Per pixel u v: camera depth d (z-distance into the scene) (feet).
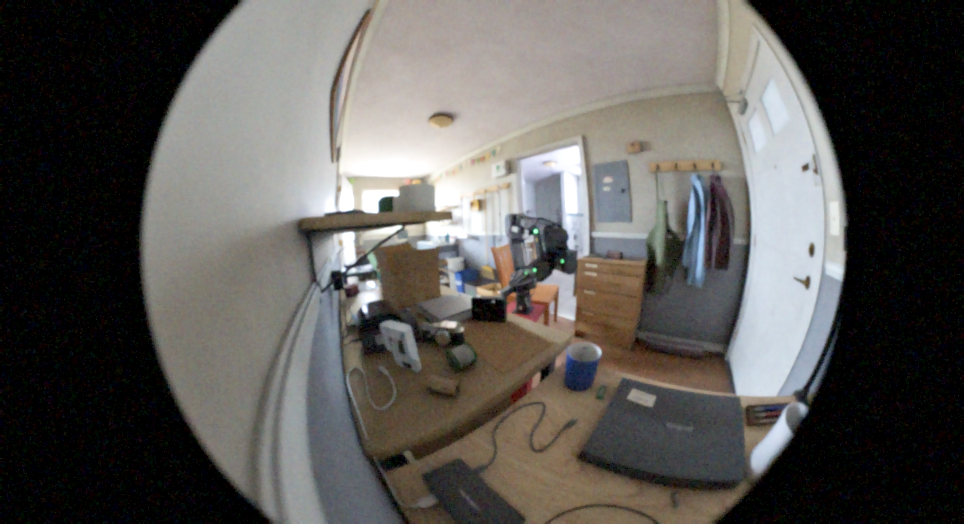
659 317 4.592
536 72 4.039
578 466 0.562
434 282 2.959
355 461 0.358
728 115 2.024
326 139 1.557
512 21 2.285
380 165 10.728
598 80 3.961
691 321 3.759
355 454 0.411
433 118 6.227
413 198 1.263
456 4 1.760
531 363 1.435
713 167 2.910
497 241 9.779
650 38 1.778
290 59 0.191
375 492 0.279
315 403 0.363
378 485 0.359
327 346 0.921
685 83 2.627
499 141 8.876
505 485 0.511
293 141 0.497
